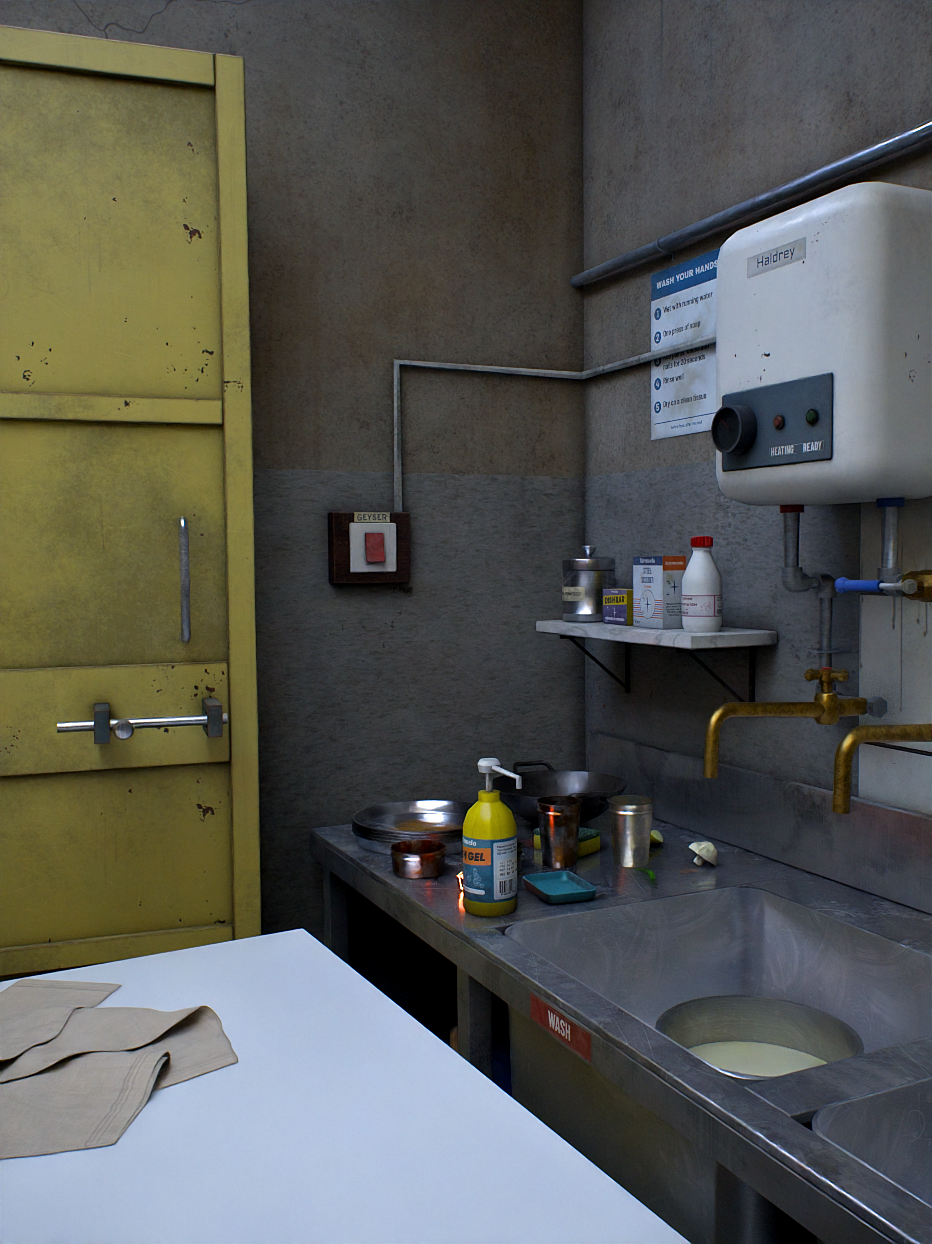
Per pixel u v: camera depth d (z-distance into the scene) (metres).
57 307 1.703
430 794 2.174
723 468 1.565
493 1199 0.910
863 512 1.620
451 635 2.179
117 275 1.727
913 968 1.388
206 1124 1.035
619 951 1.566
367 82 2.060
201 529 1.782
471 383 2.175
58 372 1.707
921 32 1.510
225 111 1.753
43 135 1.687
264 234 1.989
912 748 1.553
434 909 1.556
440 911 1.547
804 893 1.616
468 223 2.159
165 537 1.766
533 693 2.263
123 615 1.752
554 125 2.230
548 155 2.227
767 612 1.812
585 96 2.248
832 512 1.677
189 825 1.797
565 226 2.251
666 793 2.043
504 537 2.220
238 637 1.795
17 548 1.701
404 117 2.093
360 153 2.059
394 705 2.133
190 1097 1.087
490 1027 1.508
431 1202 0.907
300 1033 1.229
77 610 1.731
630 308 2.130
